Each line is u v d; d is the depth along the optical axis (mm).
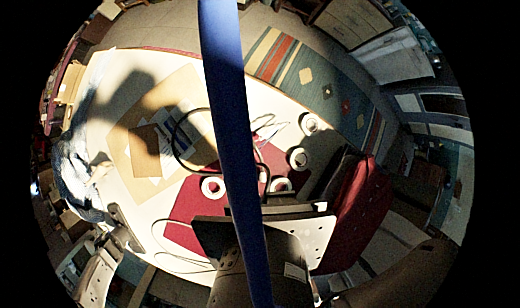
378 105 998
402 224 273
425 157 979
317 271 248
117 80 177
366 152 1103
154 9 469
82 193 165
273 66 853
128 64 172
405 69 413
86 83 139
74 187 135
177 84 208
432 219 631
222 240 89
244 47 795
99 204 220
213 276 336
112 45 500
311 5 546
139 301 545
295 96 925
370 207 238
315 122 251
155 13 506
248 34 761
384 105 1004
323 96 940
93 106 176
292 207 89
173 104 217
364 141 1072
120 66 167
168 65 196
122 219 253
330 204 245
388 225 338
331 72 889
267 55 825
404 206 727
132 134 214
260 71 857
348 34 583
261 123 246
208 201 270
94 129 194
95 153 210
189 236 288
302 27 756
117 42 512
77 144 151
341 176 231
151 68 190
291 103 242
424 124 604
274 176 271
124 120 207
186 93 215
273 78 879
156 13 510
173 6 524
